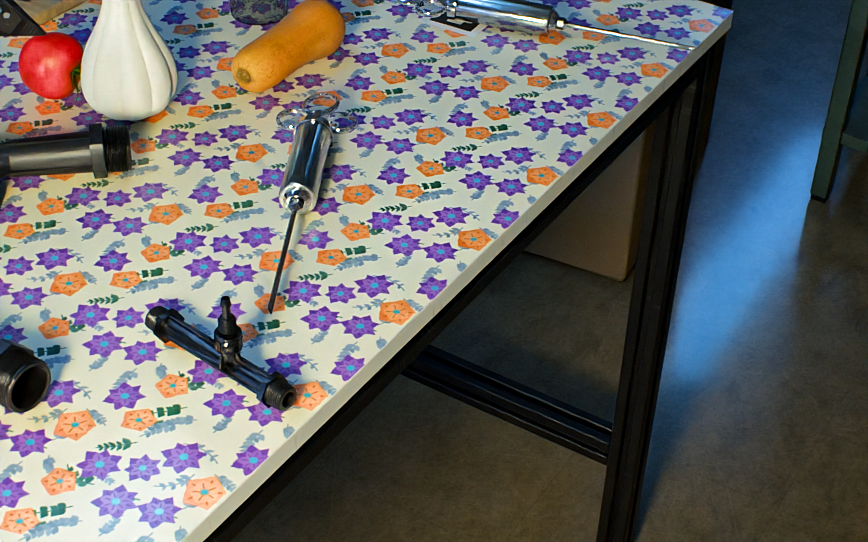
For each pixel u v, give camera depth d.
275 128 1.327
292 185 1.201
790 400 2.322
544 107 1.372
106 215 1.210
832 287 2.564
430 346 2.060
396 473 2.164
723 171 2.853
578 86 1.406
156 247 1.176
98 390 1.038
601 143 1.338
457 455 2.199
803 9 3.427
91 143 1.220
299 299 1.128
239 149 1.297
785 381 2.358
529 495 2.137
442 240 1.197
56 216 1.206
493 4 1.475
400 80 1.404
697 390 2.334
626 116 1.371
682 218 1.692
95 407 1.023
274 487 1.036
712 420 2.279
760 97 3.089
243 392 1.041
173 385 1.045
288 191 1.201
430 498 2.126
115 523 0.937
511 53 1.454
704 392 2.331
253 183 1.254
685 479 2.173
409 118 1.348
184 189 1.244
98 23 1.281
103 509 0.946
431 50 1.454
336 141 1.313
